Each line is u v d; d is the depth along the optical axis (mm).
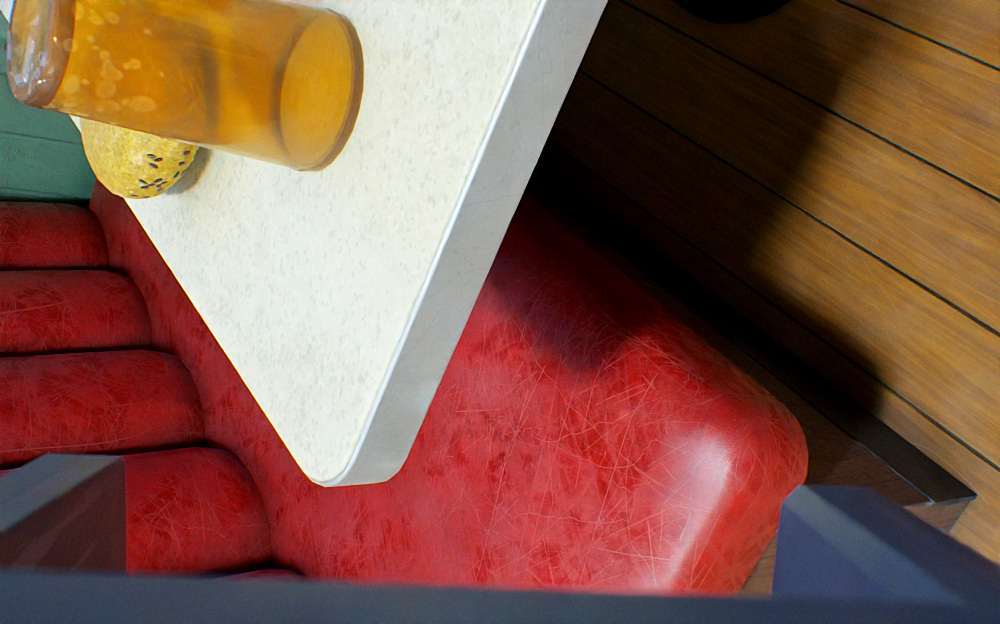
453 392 844
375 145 435
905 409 1028
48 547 81
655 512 688
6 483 85
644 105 1312
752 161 1183
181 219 577
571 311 771
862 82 1085
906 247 1037
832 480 865
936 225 1015
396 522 891
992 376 966
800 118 1139
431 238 401
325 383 453
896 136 1052
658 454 688
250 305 510
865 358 1064
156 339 1306
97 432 1107
